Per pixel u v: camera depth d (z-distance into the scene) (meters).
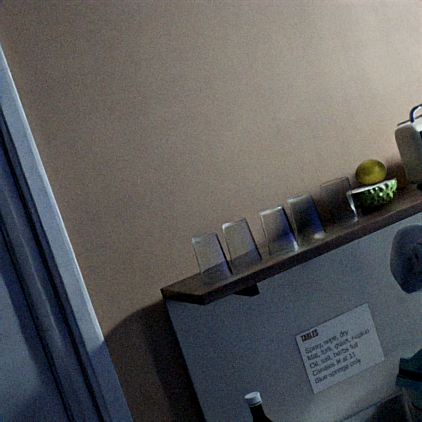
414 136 2.554
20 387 2.358
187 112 2.515
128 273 2.450
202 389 2.483
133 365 2.451
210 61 2.540
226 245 2.549
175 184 2.500
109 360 2.412
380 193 2.505
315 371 2.599
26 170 2.342
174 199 2.498
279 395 2.562
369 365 2.660
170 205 2.494
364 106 2.708
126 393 2.443
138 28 2.470
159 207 2.483
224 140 2.551
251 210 2.577
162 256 2.484
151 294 2.471
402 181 2.749
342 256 2.637
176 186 2.500
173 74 2.502
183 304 2.467
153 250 2.475
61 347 2.380
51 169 2.382
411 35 2.768
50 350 2.374
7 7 2.349
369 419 2.648
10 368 2.350
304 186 2.635
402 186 2.749
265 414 2.546
